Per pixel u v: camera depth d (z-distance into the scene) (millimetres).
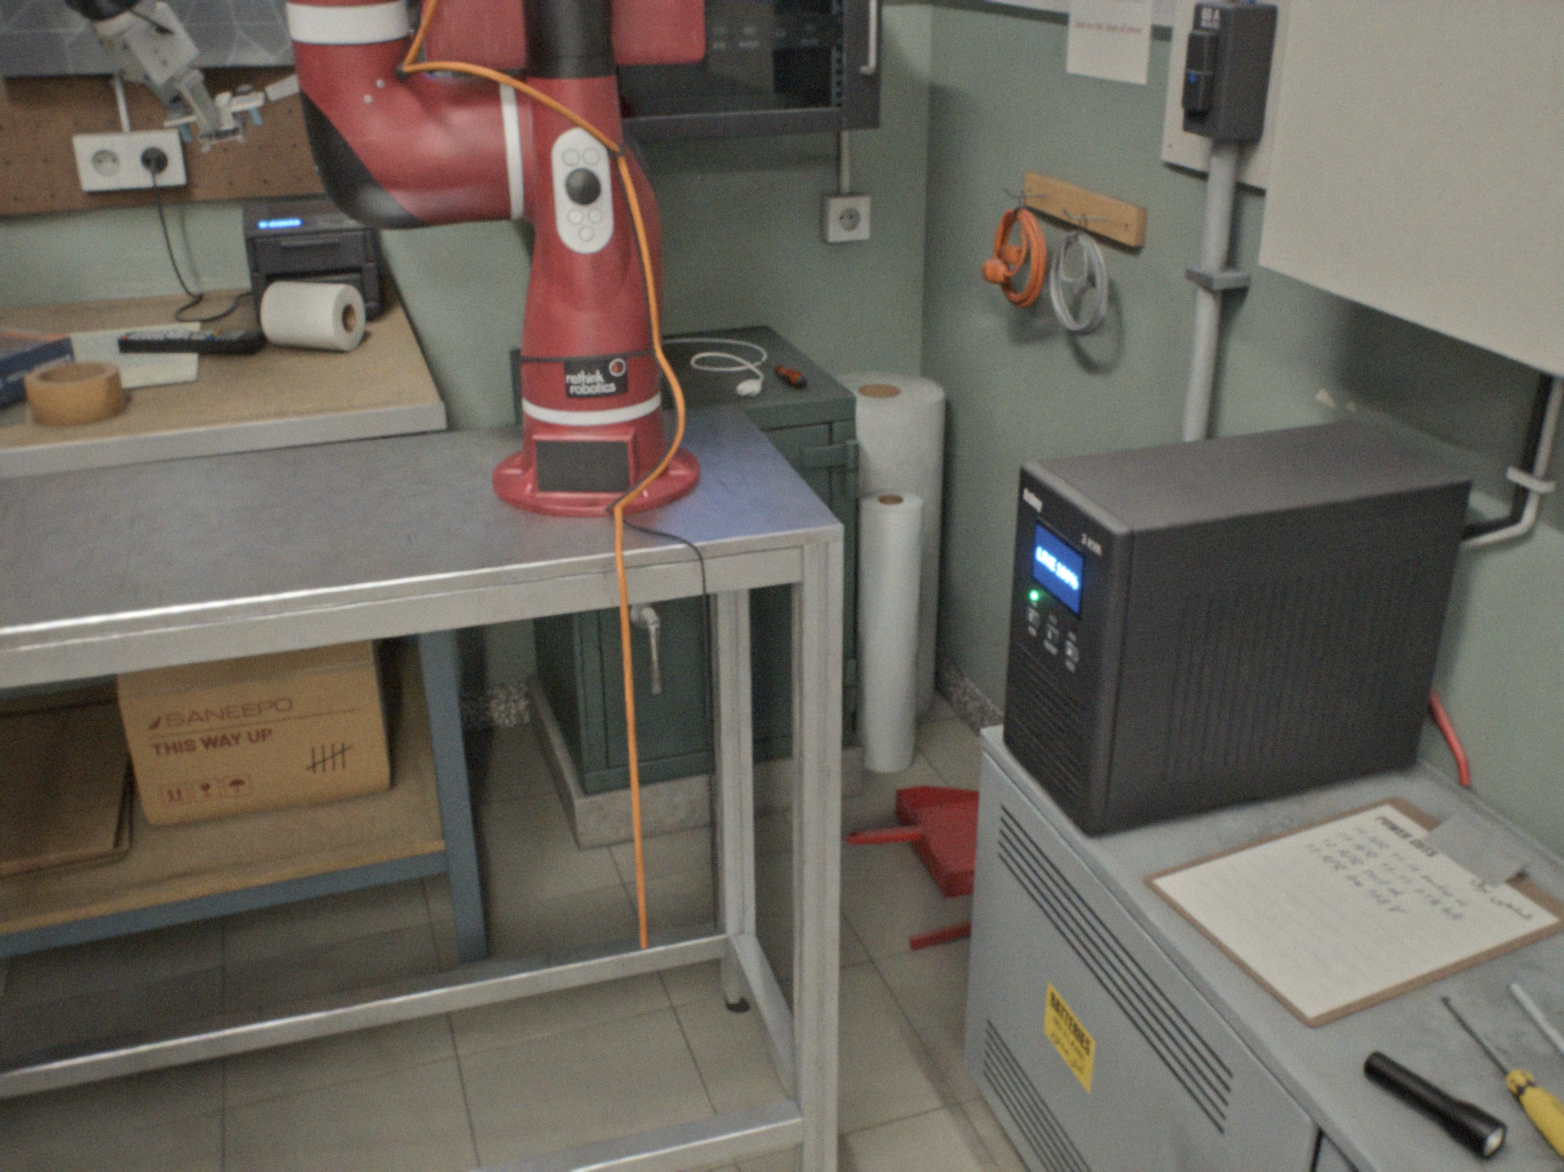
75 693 2451
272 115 2211
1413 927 1331
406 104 1347
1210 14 1653
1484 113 1202
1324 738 1508
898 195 2609
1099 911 1449
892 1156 1823
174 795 2081
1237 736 1466
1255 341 1785
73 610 1237
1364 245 1360
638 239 1369
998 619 2593
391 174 1358
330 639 1291
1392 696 1515
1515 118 1173
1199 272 1782
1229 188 1731
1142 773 1445
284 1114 1890
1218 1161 1300
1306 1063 1183
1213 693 1432
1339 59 1355
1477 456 1469
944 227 2572
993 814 1660
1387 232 1329
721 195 2506
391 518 1414
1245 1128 1250
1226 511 1358
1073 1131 1578
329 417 1741
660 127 2036
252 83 2184
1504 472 1438
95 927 1951
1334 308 1640
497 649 2710
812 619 1423
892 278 2670
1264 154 1695
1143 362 2029
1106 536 1332
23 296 2218
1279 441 1530
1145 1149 1427
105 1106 1903
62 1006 2077
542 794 2563
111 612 1233
